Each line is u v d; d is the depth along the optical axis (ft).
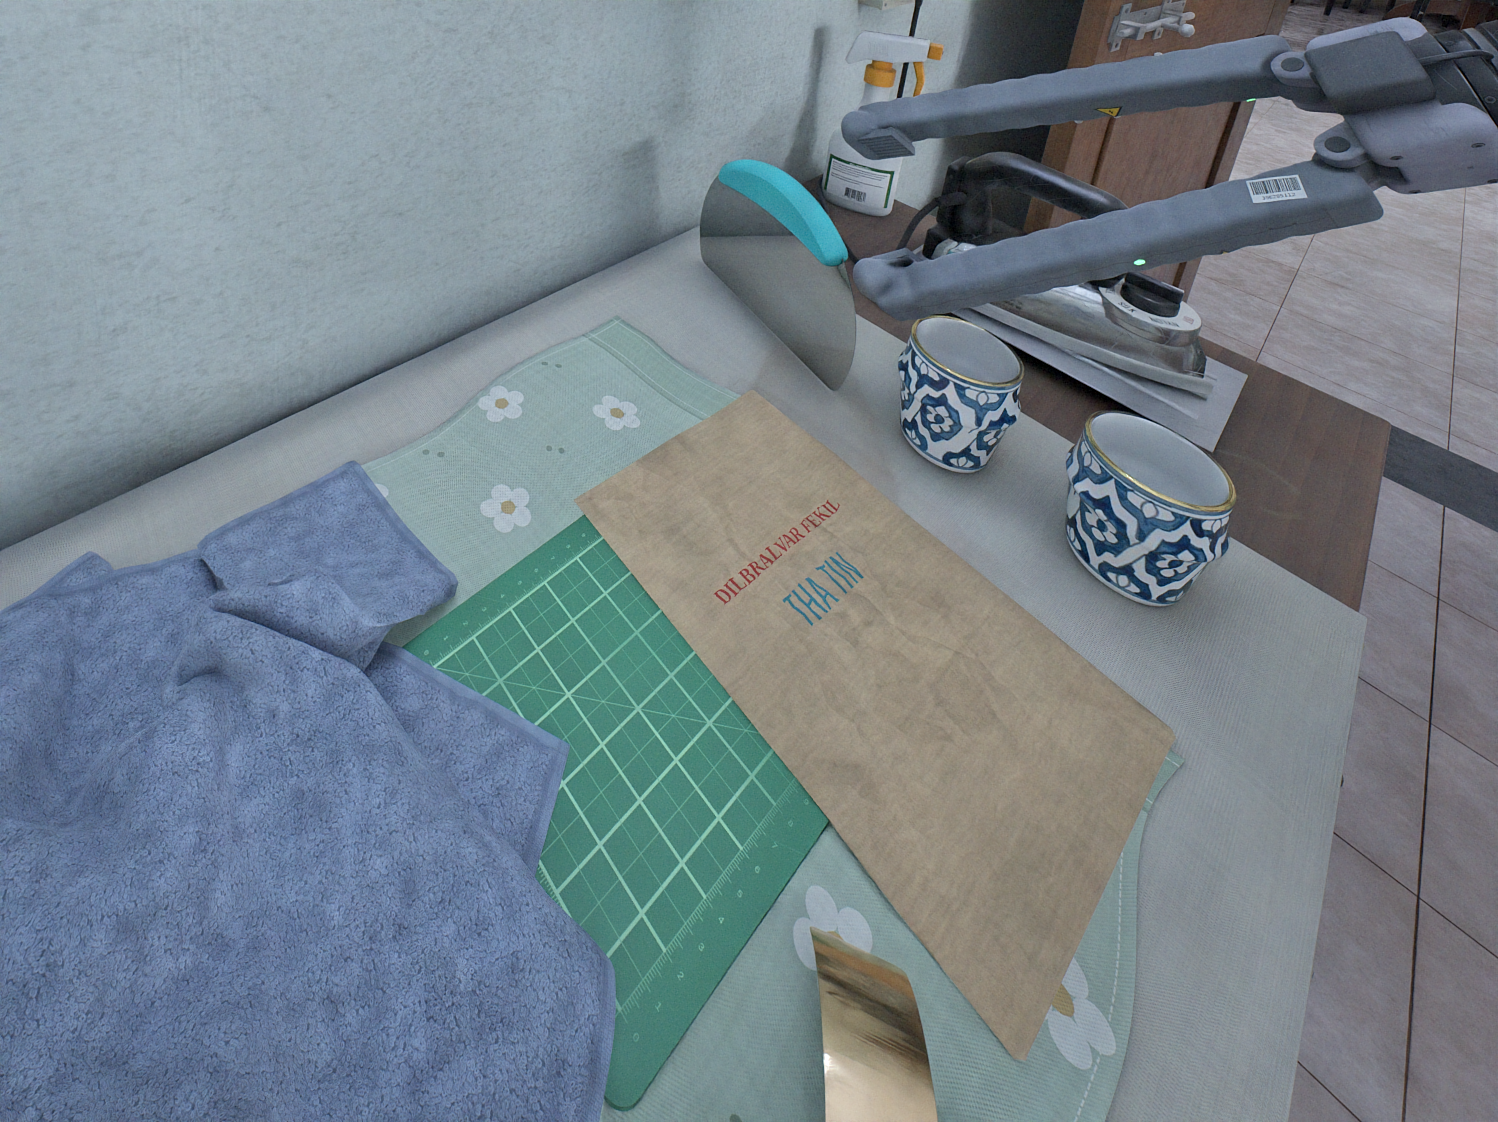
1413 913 2.896
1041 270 1.514
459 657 1.276
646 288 2.318
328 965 0.883
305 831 0.981
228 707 1.081
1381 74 1.198
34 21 1.288
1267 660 1.359
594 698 1.228
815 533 1.536
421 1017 0.853
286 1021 0.841
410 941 0.898
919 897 1.024
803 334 2.025
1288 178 1.296
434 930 0.904
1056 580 1.480
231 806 0.989
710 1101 0.856
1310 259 7.470
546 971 0.881
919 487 1.675
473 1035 0.843
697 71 2.536
